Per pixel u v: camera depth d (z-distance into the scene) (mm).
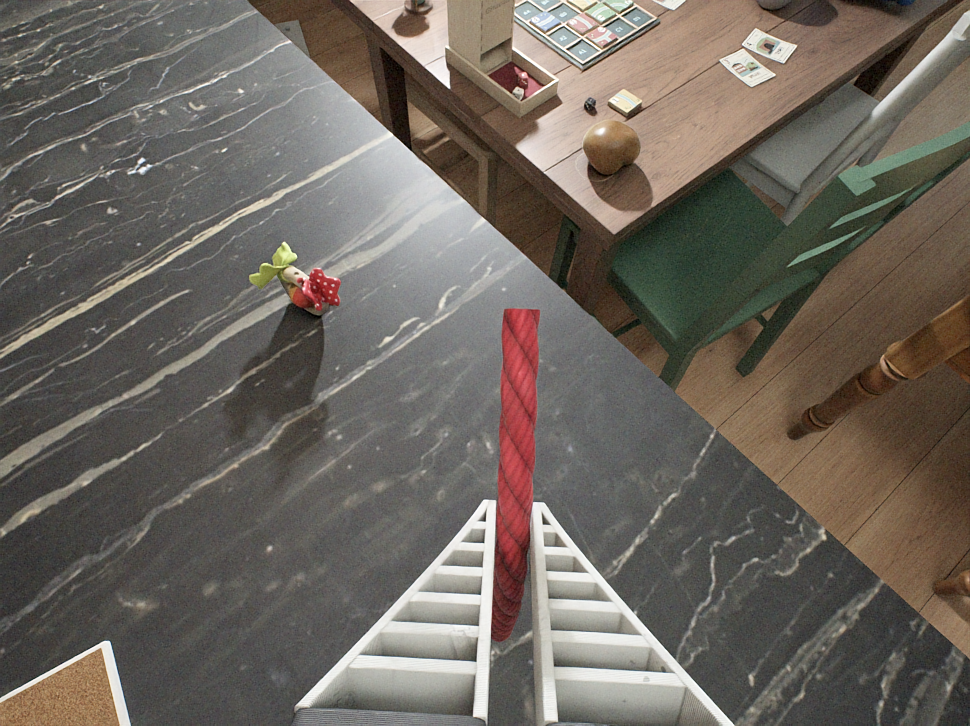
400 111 1455
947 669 561
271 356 699
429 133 2032
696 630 571
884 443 1541
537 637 137
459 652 134
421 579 148
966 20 955
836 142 1409
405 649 135
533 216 1871
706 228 1281
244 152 850
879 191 743
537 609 141
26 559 590
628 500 628
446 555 157
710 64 1097
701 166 978
